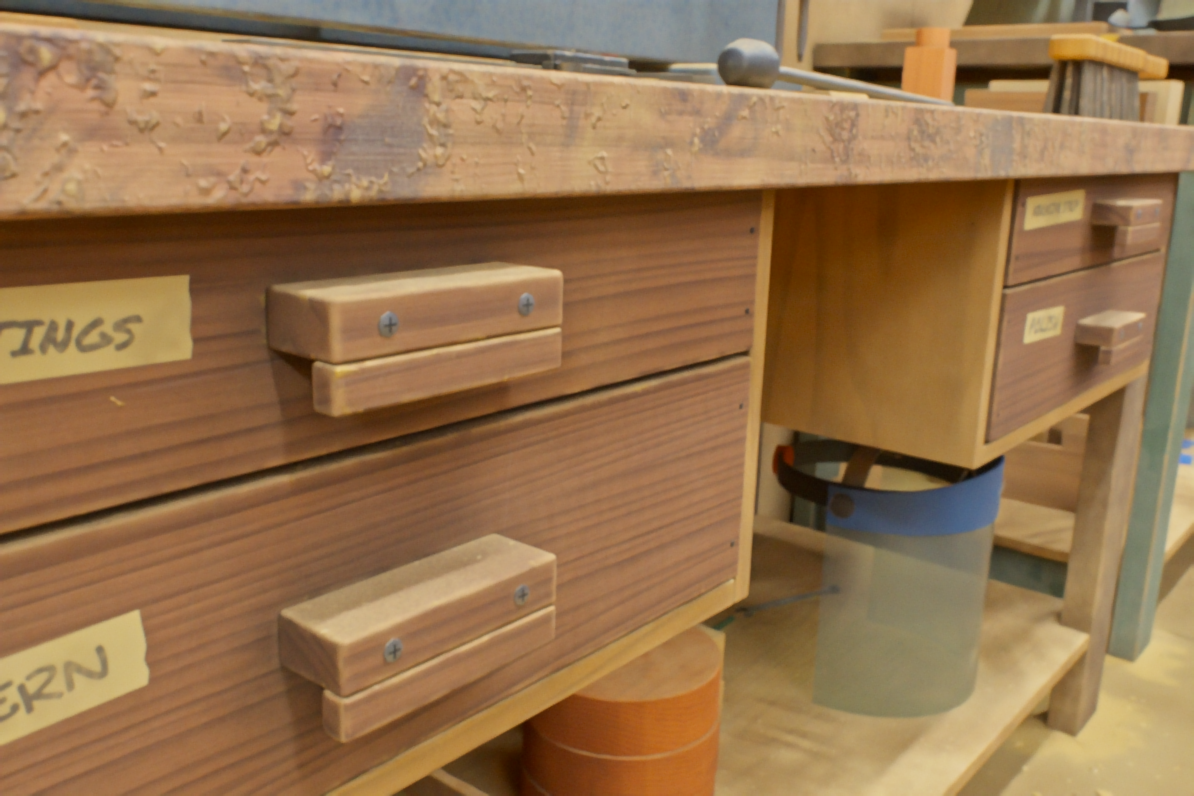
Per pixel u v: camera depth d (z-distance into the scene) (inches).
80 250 11.38
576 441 18.26
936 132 24.86
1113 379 44.88
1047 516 69.15
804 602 55.31
